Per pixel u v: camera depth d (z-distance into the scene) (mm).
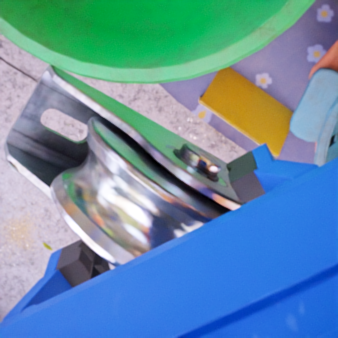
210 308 112
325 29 494
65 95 225
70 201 183
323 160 454
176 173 182
